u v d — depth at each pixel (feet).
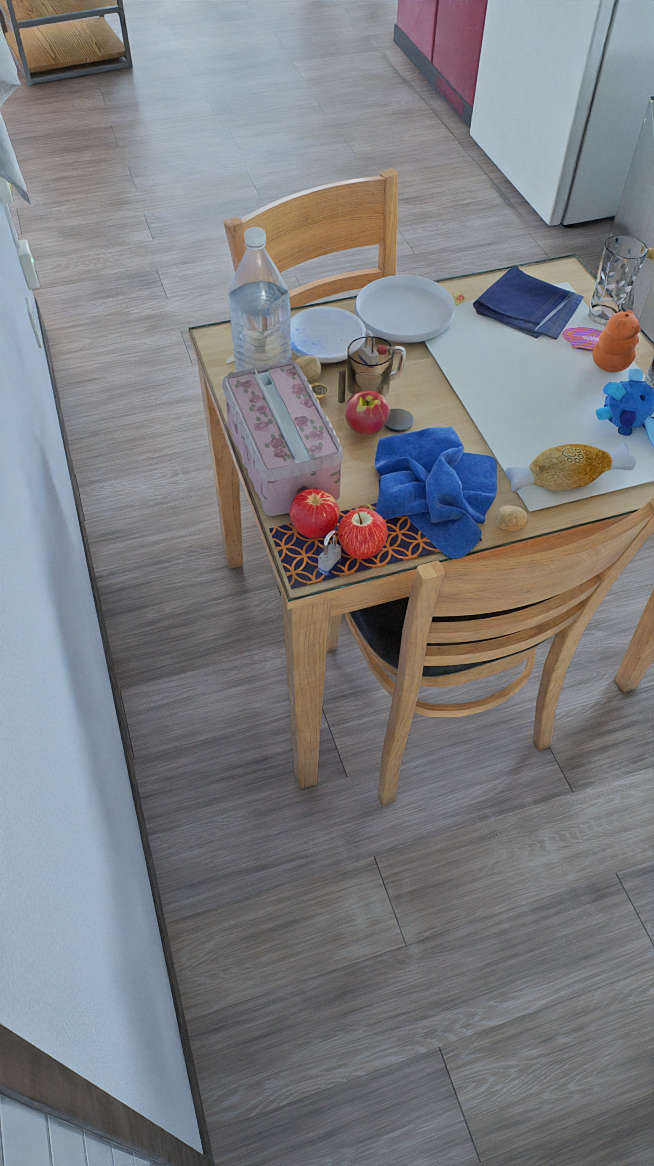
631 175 9.518
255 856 5.935
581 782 6.277
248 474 4.769
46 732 3.041
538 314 5.647
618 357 5.200
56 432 7.388
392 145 11.940
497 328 5.603
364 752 6.411
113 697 6.288
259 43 13.931
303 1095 5.080
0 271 5.899
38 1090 1.731
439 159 11.715
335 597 4.489
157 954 4.860
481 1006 5.374
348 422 4.910
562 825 6.081
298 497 4.404
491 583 4.096
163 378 8.949
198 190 11.193
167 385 8.883
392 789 6.060
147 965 4.264
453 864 5.910
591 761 6.378
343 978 5.467
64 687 3.807
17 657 2.847
